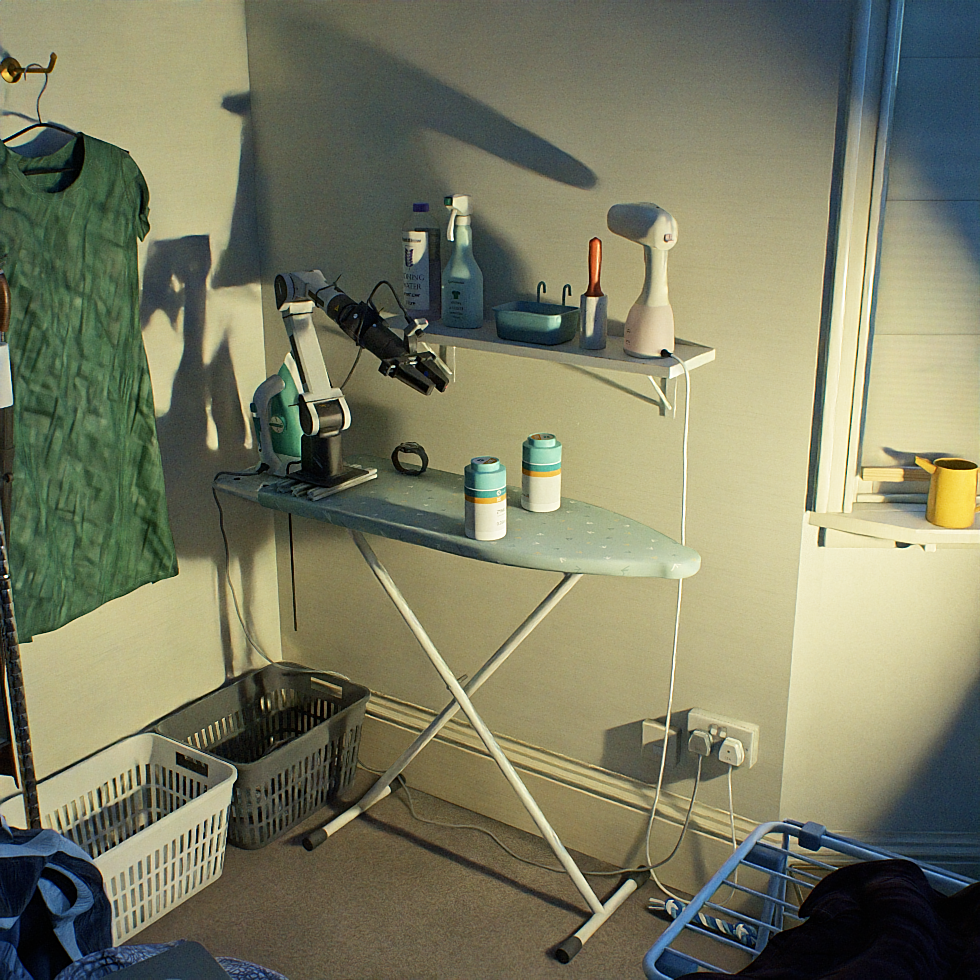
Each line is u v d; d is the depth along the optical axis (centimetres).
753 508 252.7
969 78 223.7
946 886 158.6
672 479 261.4
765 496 250.5
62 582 268.3
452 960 262.8
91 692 291.9
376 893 284.0
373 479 285.1
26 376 254.6
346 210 291.7
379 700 326.1
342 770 319.1
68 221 254.3
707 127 237.7
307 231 300.0
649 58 240.7
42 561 261.4
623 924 273.7
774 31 226.1
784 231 234.5
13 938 127.6
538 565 242.0
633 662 278.8
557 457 261.7
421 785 323.2
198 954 133.6
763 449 248.2
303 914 277.1
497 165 265.7
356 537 284.6
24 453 255.1
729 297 244.0
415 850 299.4
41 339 253.2
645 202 241.6
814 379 238.6
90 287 260.9
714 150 238.1
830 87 223.1
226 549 301.1
